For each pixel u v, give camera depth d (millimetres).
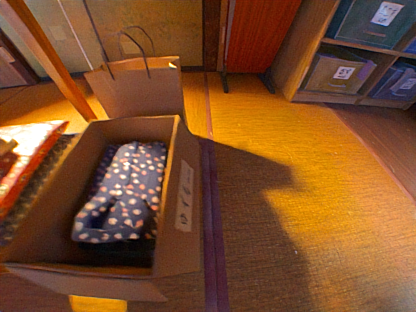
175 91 382
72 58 991
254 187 482
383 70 687
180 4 797
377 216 413
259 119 732
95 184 286
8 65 912
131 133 383
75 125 678
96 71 342
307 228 397
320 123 731
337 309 274
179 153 296
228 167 533
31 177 358
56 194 233
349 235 381
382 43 585
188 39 960
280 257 351
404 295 280
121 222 240
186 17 855
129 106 404
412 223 392
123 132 378
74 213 271
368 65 666
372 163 561
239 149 593
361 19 511
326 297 291
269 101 854
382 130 721
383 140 663
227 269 335
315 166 546
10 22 244
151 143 373
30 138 374
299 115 770
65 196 252
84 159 308
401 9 479
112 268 218
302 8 654
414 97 841
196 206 297
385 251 346
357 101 865
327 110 821
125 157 328
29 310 250
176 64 396
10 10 231
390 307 268
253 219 414
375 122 770
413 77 697
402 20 510
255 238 381
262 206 440
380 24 521
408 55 610
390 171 532
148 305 283
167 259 175
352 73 725
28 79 1010
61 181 245
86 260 287
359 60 775
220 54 1043
